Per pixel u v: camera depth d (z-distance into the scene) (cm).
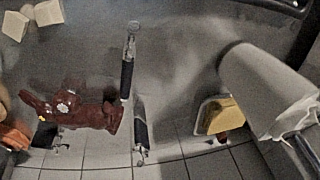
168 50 16.1
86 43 13.5
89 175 30.6
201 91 22.3
